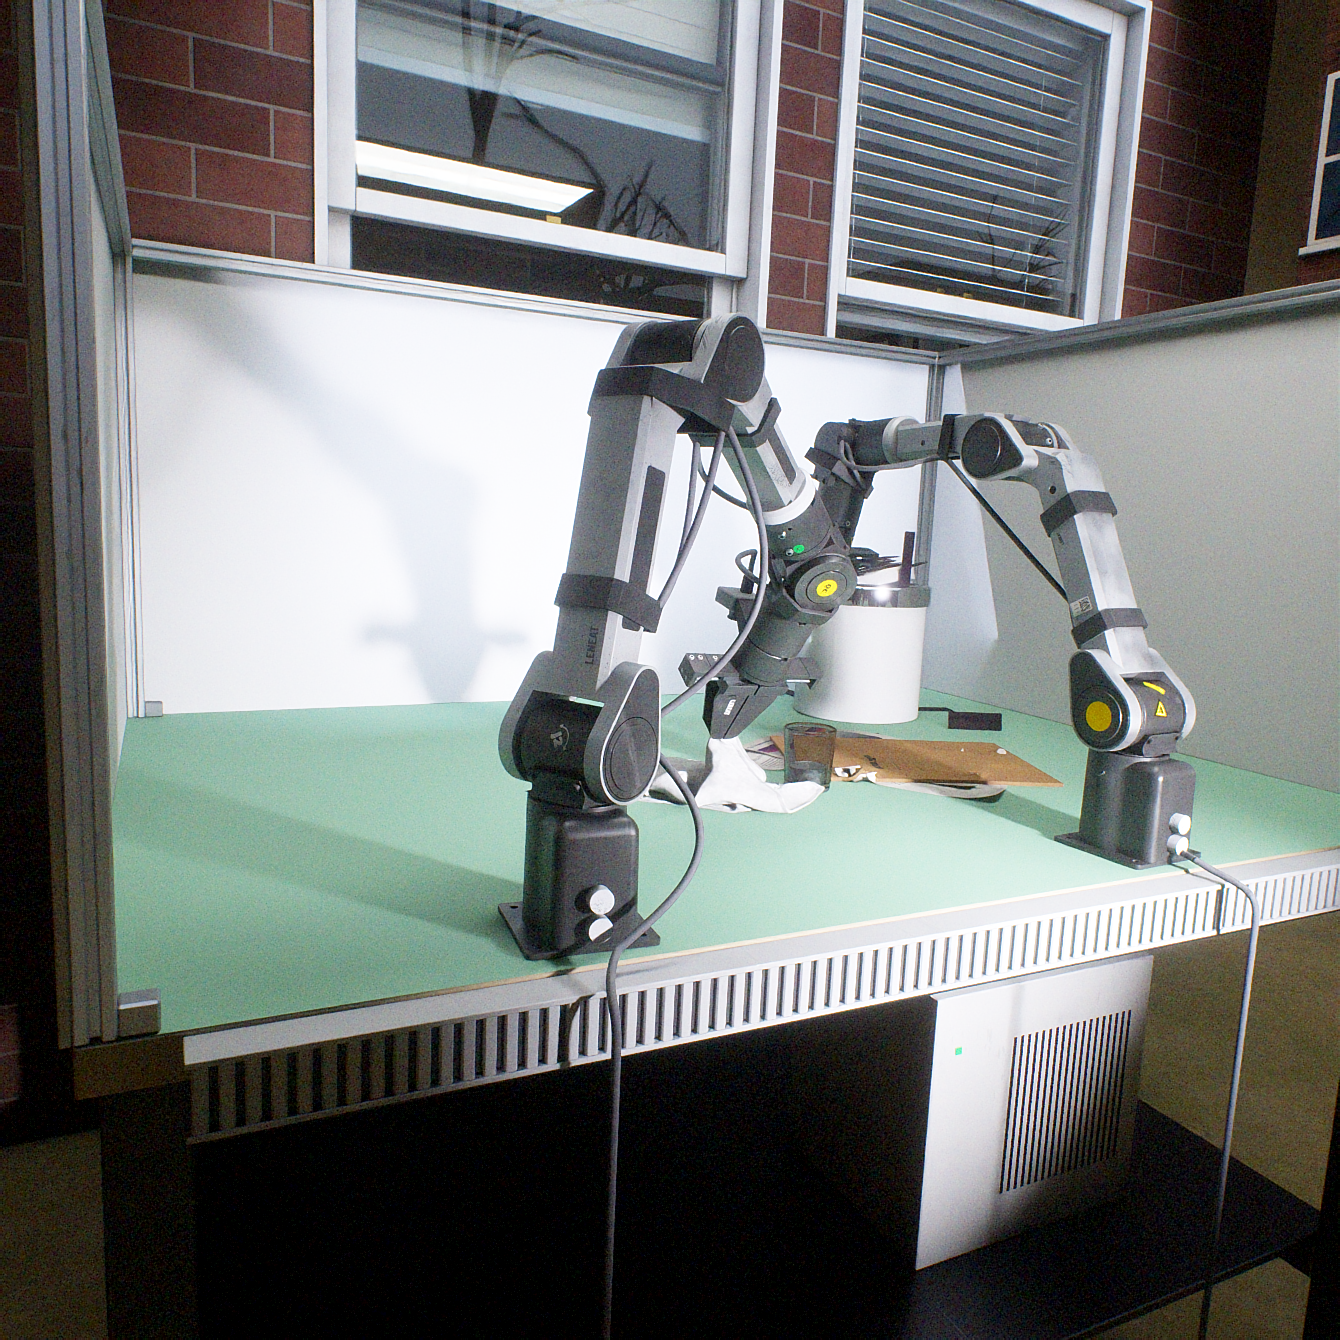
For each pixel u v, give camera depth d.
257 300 1.308
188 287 1.272
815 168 1.991
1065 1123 1.148
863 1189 1.159
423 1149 1.246
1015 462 0.977
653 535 0.692
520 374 1.468
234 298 1.296
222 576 1.336
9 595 1.487
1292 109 2.590
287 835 0.871
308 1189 1.164
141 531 1.288
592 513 0.688
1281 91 2.562
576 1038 0.616
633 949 0.674
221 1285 1.016
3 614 1.487
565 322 1.486
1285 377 1.234
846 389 1.710
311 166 1.587
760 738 1.341
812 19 1.942
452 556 1.463
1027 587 1.611
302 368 1.342
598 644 0.673
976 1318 1.018
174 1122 0.560
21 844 1.540
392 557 1.427
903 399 1.763
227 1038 0.546
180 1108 0.561
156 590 1.305
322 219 1.596
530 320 1.463
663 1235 1.115
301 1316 0.982
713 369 0.692
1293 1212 1.202
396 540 1.426
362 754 1.164
